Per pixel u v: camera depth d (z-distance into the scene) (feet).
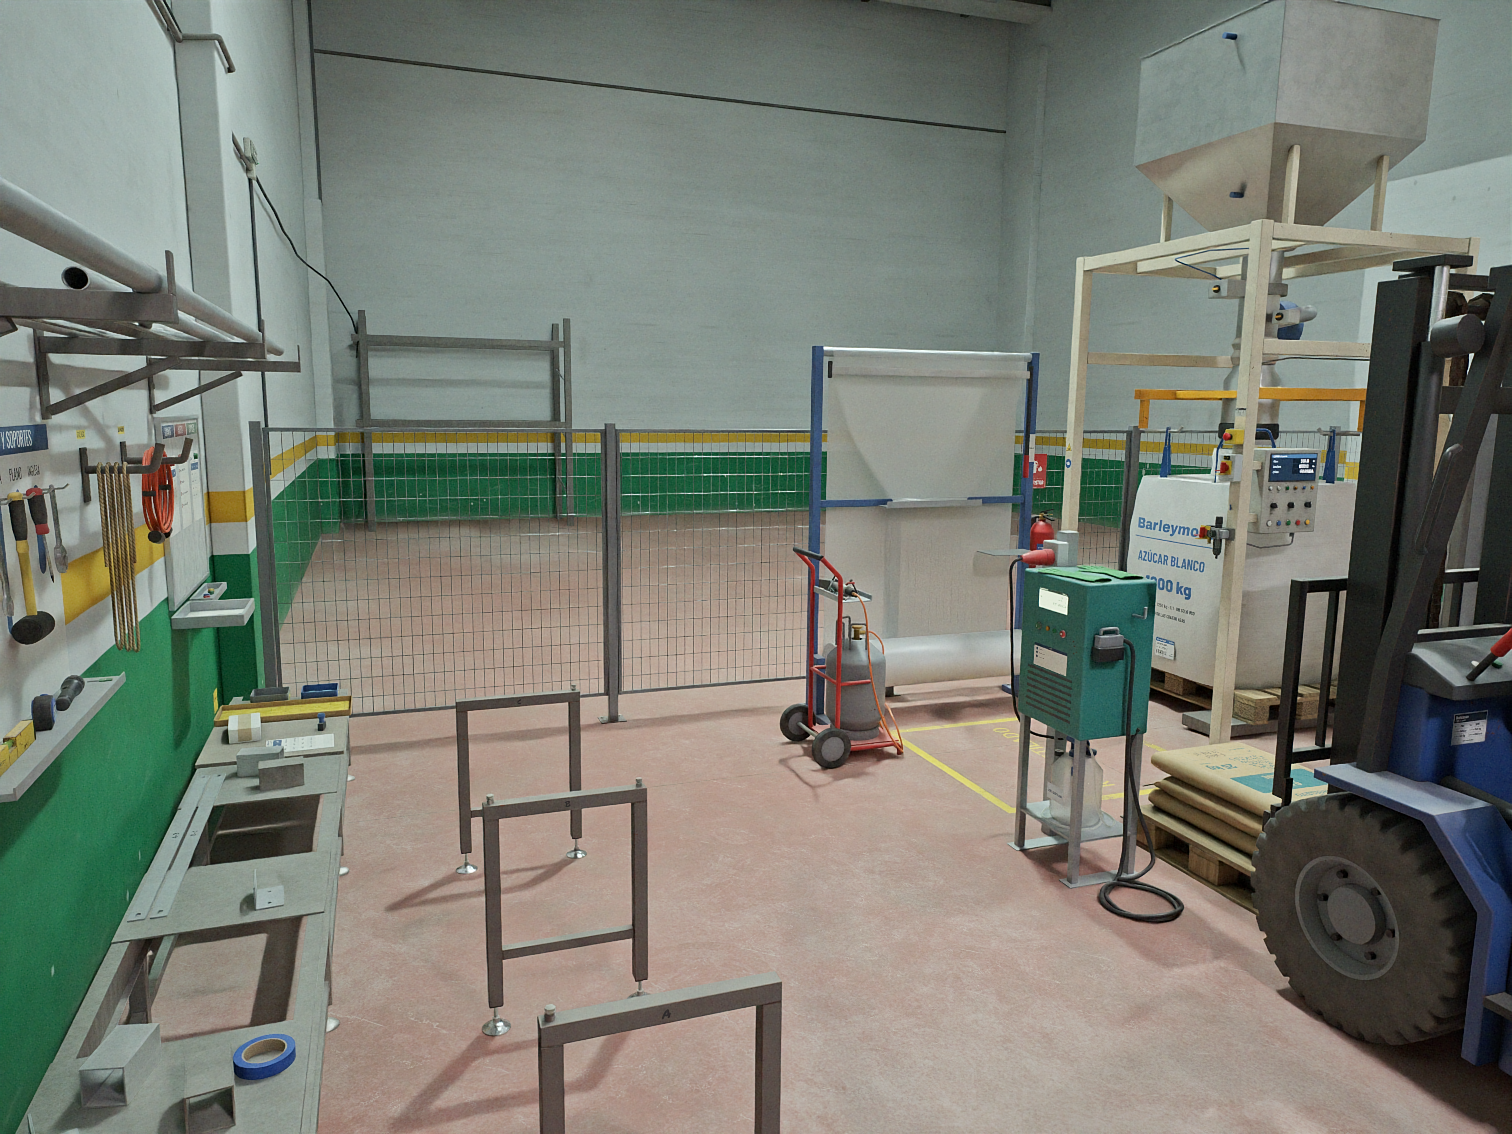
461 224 49.101
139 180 12.332
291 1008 9.810
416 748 17.192
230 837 13.630
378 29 46.746
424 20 47.321
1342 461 38.628
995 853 13.364
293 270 35.905
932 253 57.608
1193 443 45.599
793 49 53.280
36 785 7.836
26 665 7.585
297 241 38.593
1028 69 54.914
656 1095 8.617
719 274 53.679
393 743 17.435
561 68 49.606
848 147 55.049
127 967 8.566
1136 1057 9.201
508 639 25.226
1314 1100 8.671
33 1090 7.534
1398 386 9.819
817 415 18.356
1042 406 55.806
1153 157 19.286
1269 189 17.682
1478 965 8.348
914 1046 9.313
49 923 8.003
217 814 13.172
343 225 47.409
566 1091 8.658
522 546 41.801
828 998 10.048
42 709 7.239
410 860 12.985
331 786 11.813
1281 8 16.507
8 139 7.898
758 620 27.783
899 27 55.040
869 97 55.041
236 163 21.604
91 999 7.634
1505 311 8.537
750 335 54.726
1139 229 48.248
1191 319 45.416
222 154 15.482
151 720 11.639
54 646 8.233
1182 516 19.080
